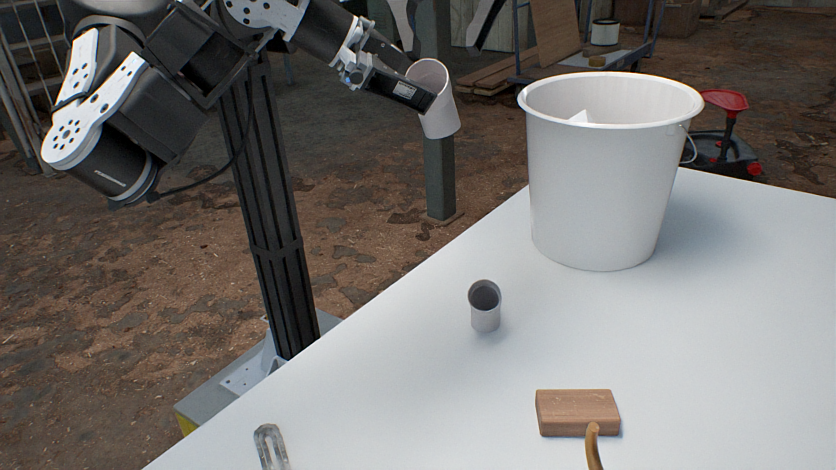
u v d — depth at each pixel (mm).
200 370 1852
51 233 2734
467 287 939
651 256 982
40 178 3333
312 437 696
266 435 701
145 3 623
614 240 915
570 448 658
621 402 712
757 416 680
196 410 1069
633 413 696
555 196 915
